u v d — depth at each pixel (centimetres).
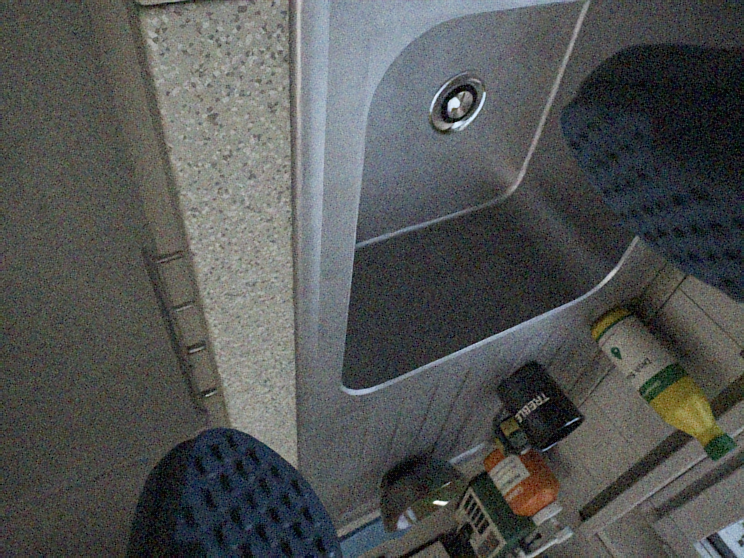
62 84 104.9
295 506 7.4
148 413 201.1
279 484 7.7
